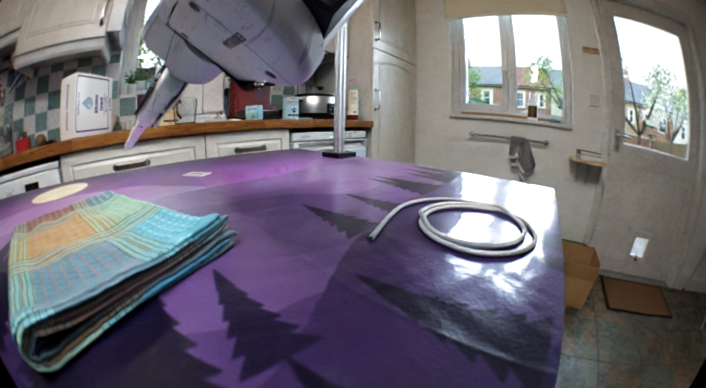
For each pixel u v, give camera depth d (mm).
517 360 61
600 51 861
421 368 67
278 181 336
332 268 134
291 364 68
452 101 1779
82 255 79
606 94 912
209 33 94
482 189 309
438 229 186
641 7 449
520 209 226
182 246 110
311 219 205
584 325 705
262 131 992
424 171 428
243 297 102
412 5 1703
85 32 433
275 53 89
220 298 98
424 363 69
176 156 732
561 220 1285
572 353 583
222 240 141
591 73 967
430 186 322
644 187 819
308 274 127
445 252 150
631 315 567
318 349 77
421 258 144
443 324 88
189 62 152
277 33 73
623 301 700
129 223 138
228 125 853
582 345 595
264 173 388
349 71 1589
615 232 1019
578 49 987
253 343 76
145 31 116
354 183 332
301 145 1200
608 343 511
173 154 722
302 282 119
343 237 174
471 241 155
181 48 141
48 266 53
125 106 884
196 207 218
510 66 1431
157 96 171
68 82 358
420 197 272
